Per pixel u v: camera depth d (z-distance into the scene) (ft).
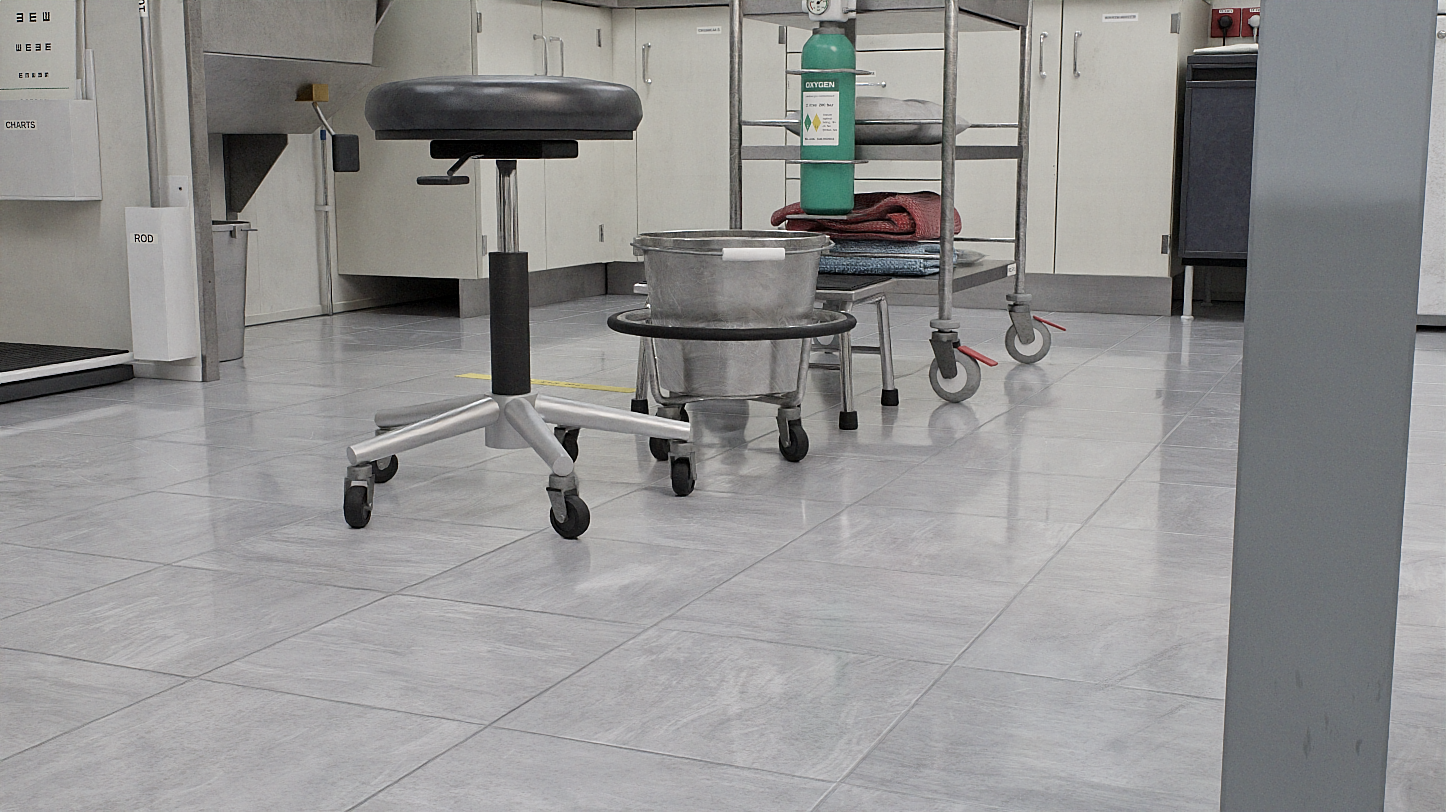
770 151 10.103
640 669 4.804
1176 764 4.065
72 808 3.793
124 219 10.795
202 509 6.930
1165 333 13.515
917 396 10.085
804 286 7.970
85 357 10.362
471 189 14.454
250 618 5.324
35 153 10.696
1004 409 9.584
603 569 5.944
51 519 6.743
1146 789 3.906
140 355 10.560
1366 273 1.573
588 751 4.152
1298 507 1.629
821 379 10.825
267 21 11.863
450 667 4.823
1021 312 11.511
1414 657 4.919
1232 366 11.473
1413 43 1.528
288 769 4.031
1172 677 4.733
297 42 12.206
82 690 4.618
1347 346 1.589
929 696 4.568
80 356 10.371
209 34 11.333
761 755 4.124
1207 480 7.538
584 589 5.675
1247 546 1.654
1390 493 1.594
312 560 6.073
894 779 3.968
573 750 4.158
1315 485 1.620
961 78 15.155
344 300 15.284
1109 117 14.672
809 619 5.314
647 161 16.558
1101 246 14.868
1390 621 1.611
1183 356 12.024
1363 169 1.560
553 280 16.144
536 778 3.974
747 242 7.711
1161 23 14.376
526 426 6.693
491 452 8.228
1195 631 5.183
